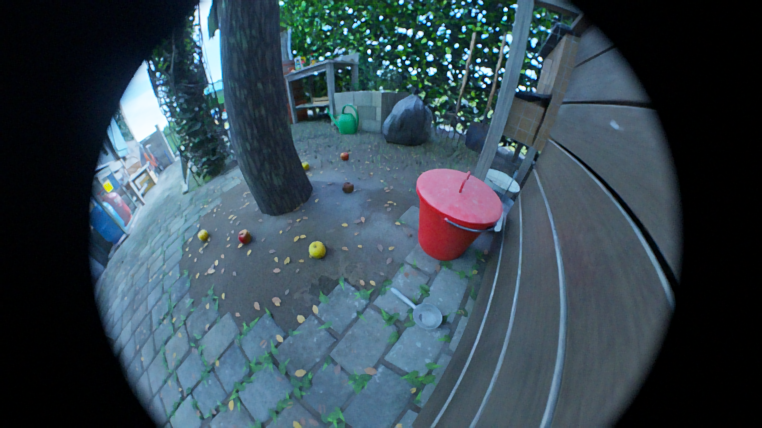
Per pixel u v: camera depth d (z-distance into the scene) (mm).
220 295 387
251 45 192
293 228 602
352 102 1358
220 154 951
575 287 99
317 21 1173
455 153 1206
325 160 1016
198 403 144
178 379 159
